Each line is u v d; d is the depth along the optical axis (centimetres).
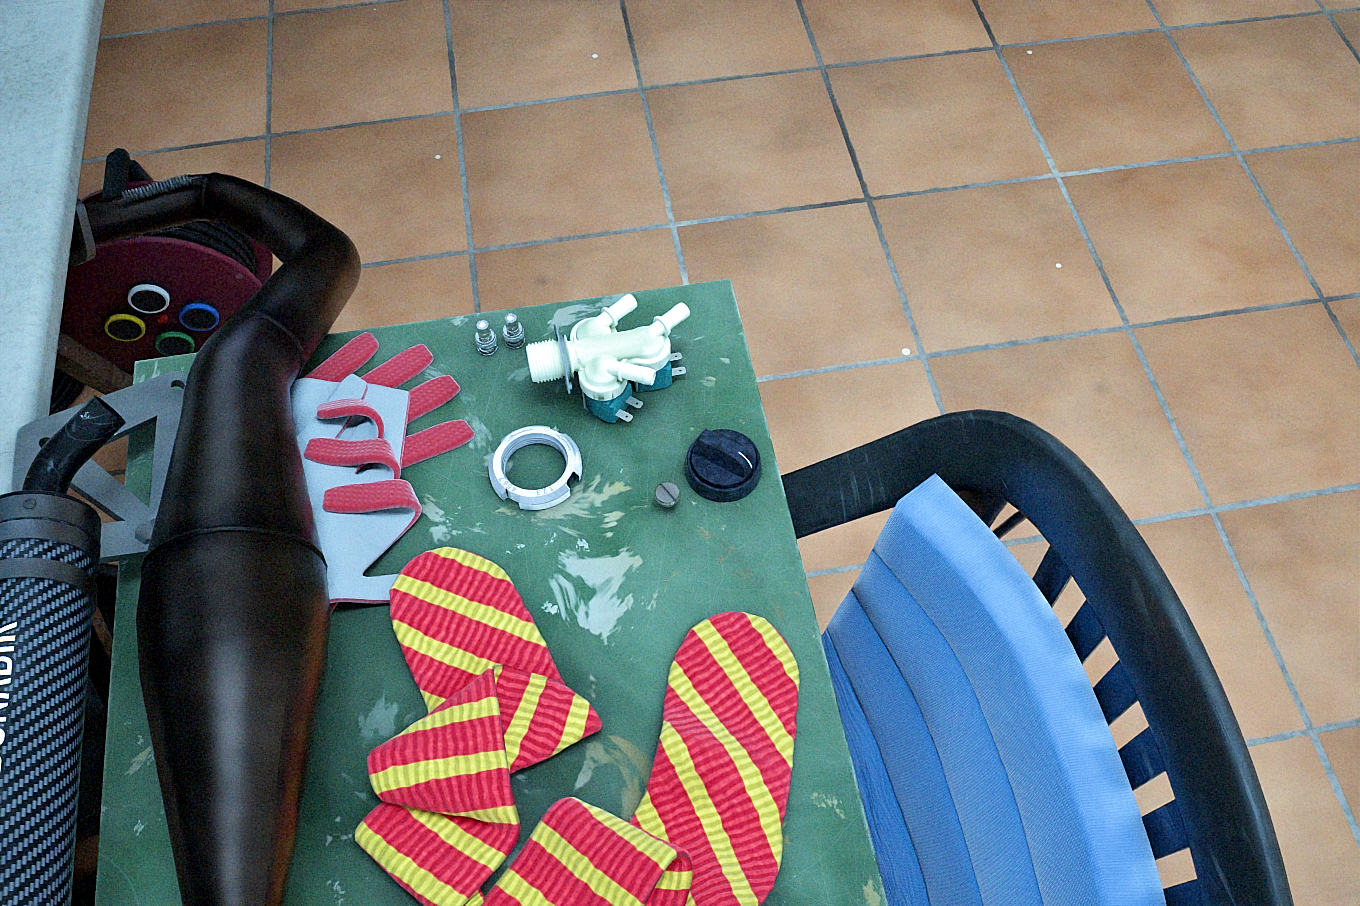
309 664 65.3
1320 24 209.3
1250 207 186.2
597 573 75.7
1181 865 134.0
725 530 77.2
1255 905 54.5
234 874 58.4
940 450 76.9
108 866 66.2
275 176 190.7
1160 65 203.5
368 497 75.6
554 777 68.9
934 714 79.0
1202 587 152.1
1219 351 171.6
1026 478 70.6
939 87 200.6
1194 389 168.1
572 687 71.7
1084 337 173.0
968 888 76.0
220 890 58.0
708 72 202.7
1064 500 67.6
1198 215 185.4
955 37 207.2
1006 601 69.9
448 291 178.0
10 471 72.9
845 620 87.3
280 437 72.7
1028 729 68.4
